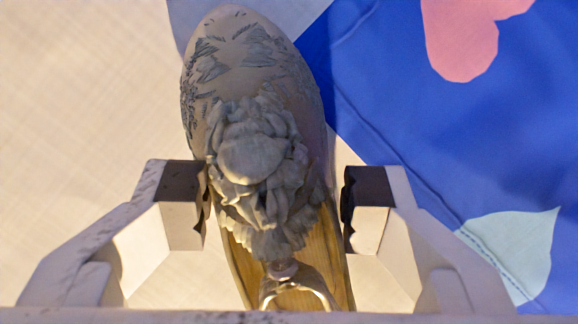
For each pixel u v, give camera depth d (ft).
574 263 0.486
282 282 0.287
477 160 0.441
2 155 0.409
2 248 0.436
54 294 0.224
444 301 0.232
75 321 0.188
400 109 0.420
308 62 0.400
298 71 0.342
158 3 0.379
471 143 0.435
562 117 0.434
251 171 0.273
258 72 0.319
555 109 0.431
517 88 0.422
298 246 0.292
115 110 0.404
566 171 0.452
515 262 0.481
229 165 0.276
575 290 0.498
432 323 0.196
